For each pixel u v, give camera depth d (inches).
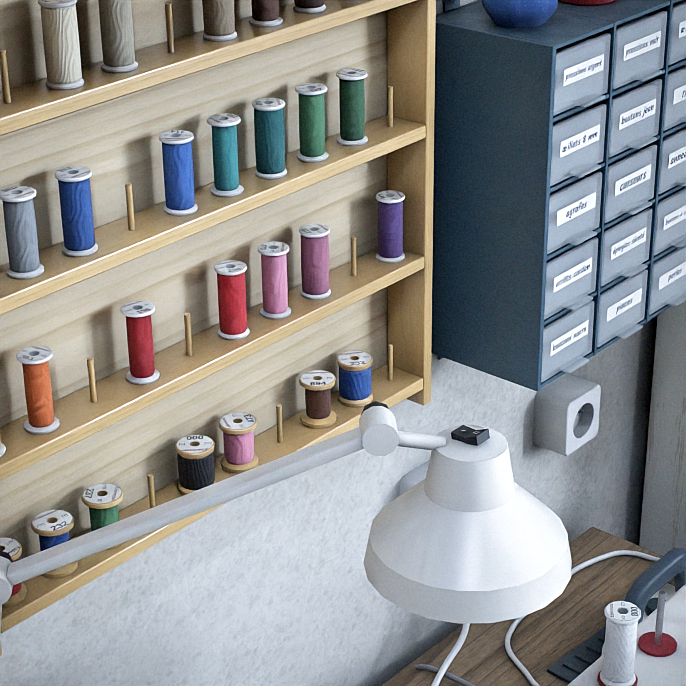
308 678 61.33
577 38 53.02
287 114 50.88
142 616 52.96
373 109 54.06
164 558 52.97
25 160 43.44
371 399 56.13
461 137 55.76
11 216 42.24
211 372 48.95
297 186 49.52
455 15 55.48
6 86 41.01
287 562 58.19
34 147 43.54
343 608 61.78
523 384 57.81
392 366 57.37
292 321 51.25
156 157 47.09
